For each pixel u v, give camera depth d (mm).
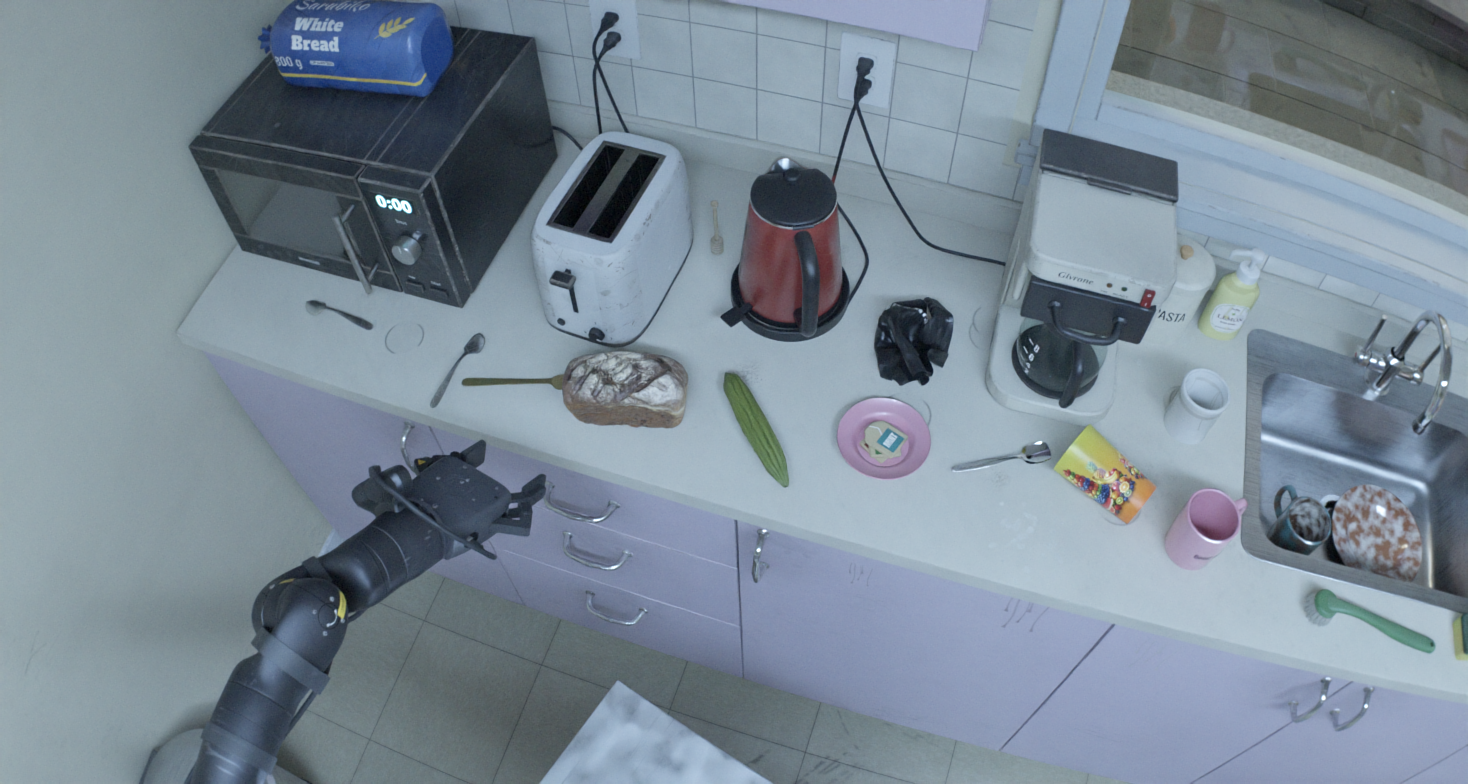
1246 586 1223
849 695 1871
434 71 1354
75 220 1196
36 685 1247
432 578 2214
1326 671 1166
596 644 2130
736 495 1312
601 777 1166
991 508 1297
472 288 1483
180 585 1641
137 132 1277
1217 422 1369
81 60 1102
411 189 1265
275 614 813
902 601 1430
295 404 1593
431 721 2024
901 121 1476
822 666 1777
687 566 1581
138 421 1449
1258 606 1206
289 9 1320
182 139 1387
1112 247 1141
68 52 1068
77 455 1310
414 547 942
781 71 1470
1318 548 1418
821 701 1959
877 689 1791
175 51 1302
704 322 1472
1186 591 1223
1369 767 1461
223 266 1555
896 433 1336
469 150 1356
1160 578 1235
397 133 1327
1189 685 1376
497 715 2036
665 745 1190
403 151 1305
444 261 1380
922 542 1271
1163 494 1304
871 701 1862
